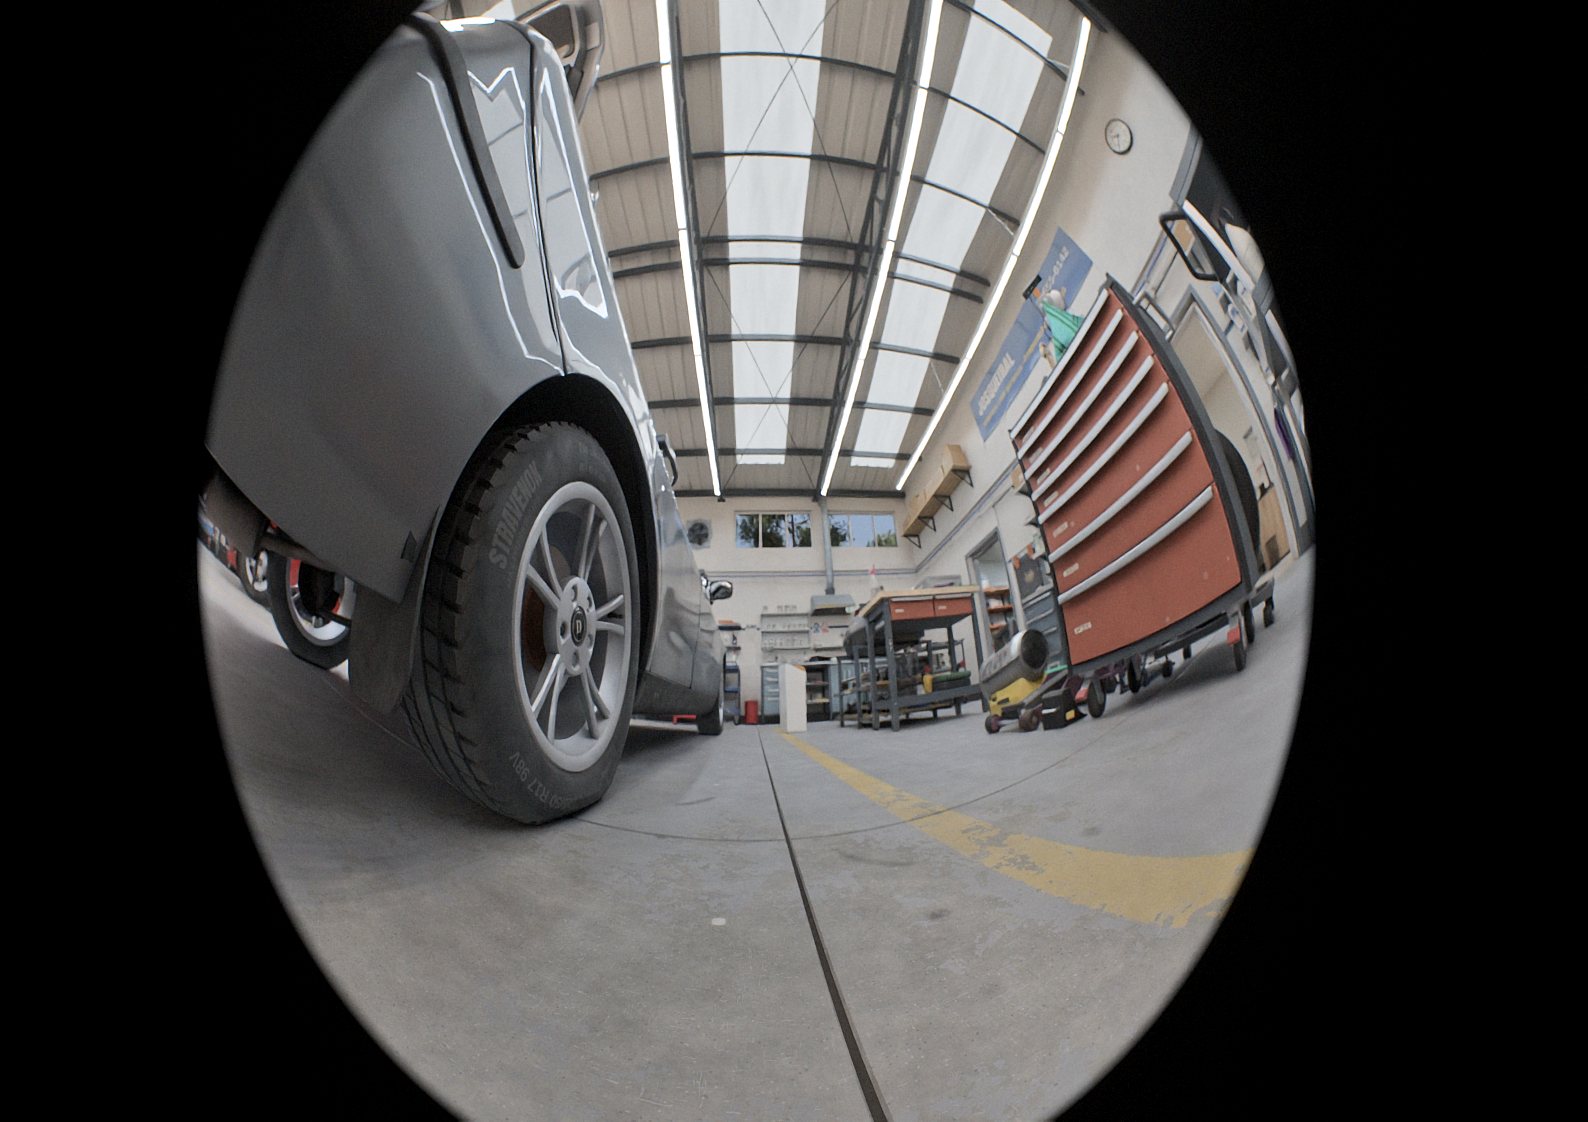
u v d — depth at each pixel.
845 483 7.426
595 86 1.628
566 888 0.231
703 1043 0.088
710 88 1.919
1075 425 0.716
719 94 1.986
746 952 0.183
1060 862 0.170
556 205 0.324
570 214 0.364
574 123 0.290
